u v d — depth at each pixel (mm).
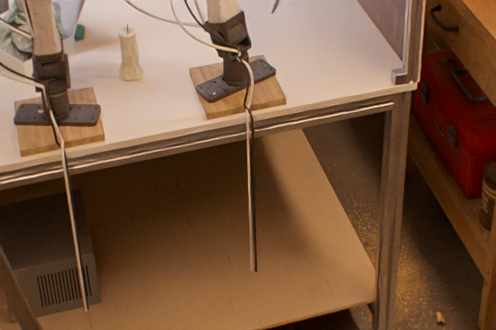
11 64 2405
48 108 2105
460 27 2745
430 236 3305
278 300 2746
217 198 3107
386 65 2384
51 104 2168
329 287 2780
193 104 2276
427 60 3237
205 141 2249
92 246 2685
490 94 2616
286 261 2870
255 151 3296
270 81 2309
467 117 2974
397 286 3124
